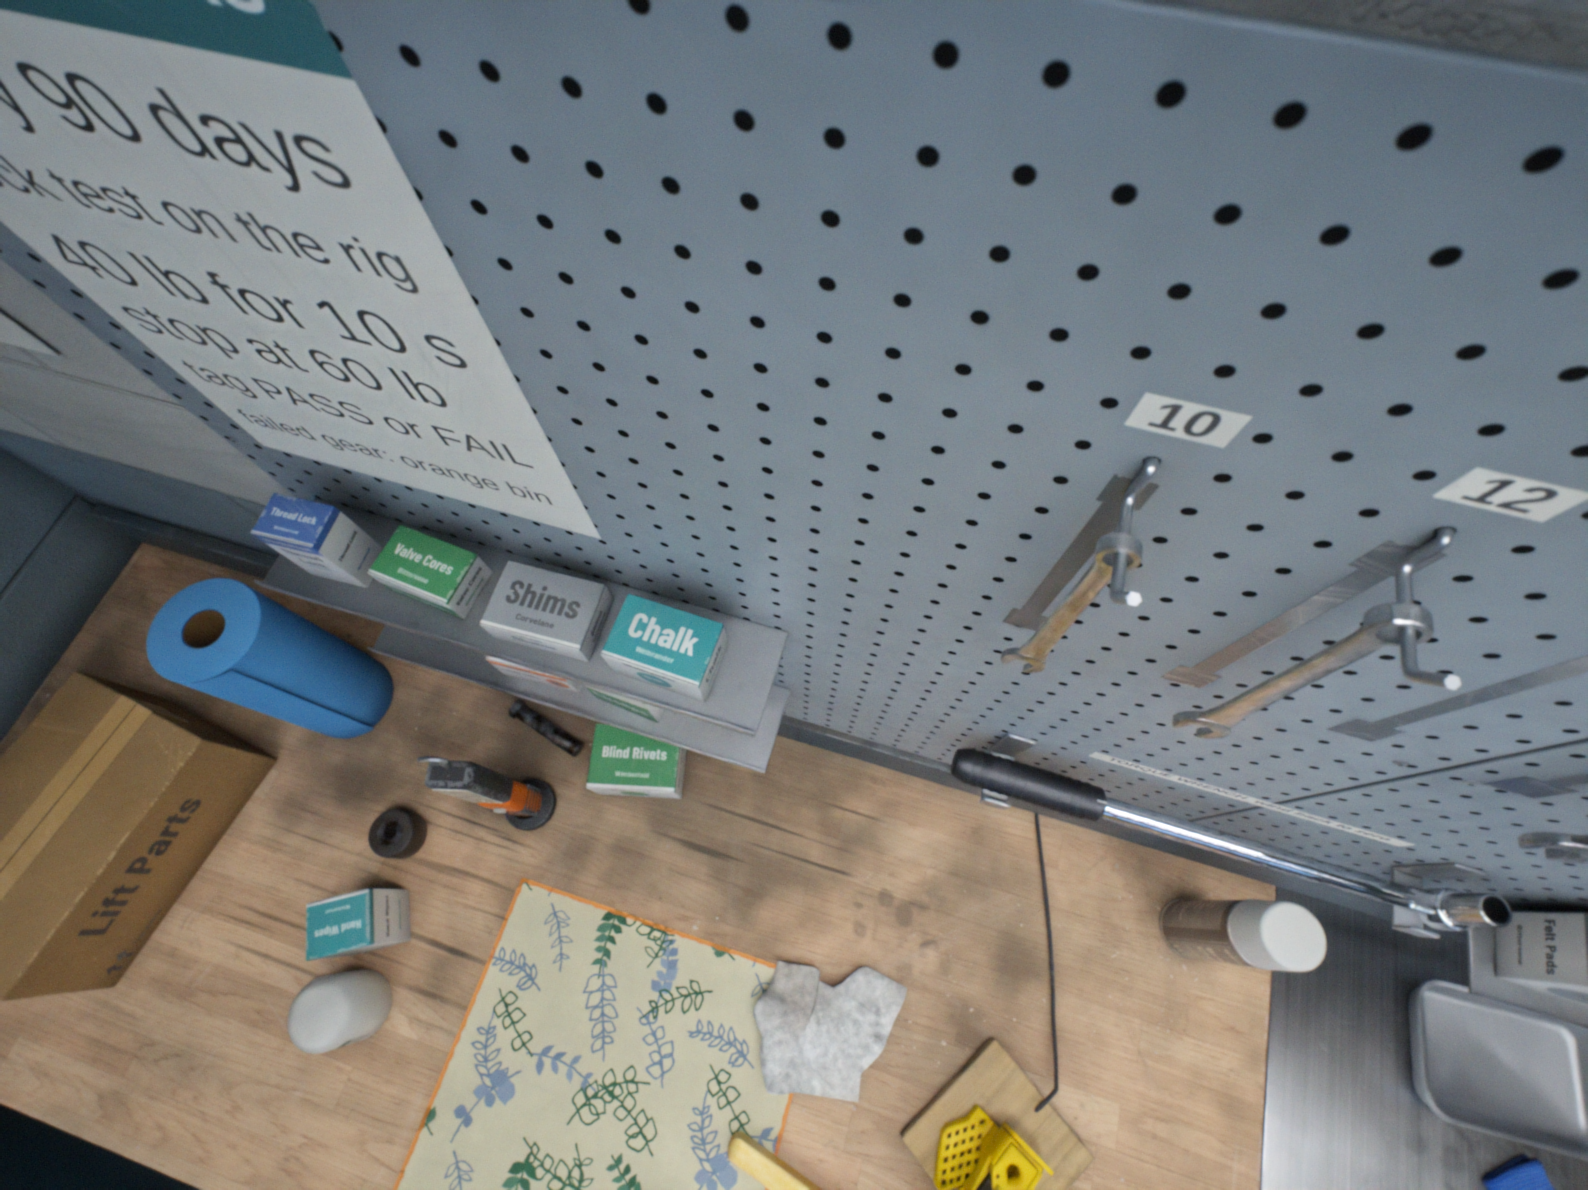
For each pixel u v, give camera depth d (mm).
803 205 221
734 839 948
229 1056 864
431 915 919
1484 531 258
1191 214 188
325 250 310
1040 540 349
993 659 502
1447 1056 843
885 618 494
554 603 558
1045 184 193
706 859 939
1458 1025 854
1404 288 189
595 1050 860
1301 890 893
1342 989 872
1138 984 878
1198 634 385
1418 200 170
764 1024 832
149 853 863
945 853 937
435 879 935
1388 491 254
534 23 195
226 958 904
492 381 366
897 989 872
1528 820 476
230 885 936
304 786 982
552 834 954
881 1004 866
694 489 408
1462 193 166
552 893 926
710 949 898
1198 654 405
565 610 556
